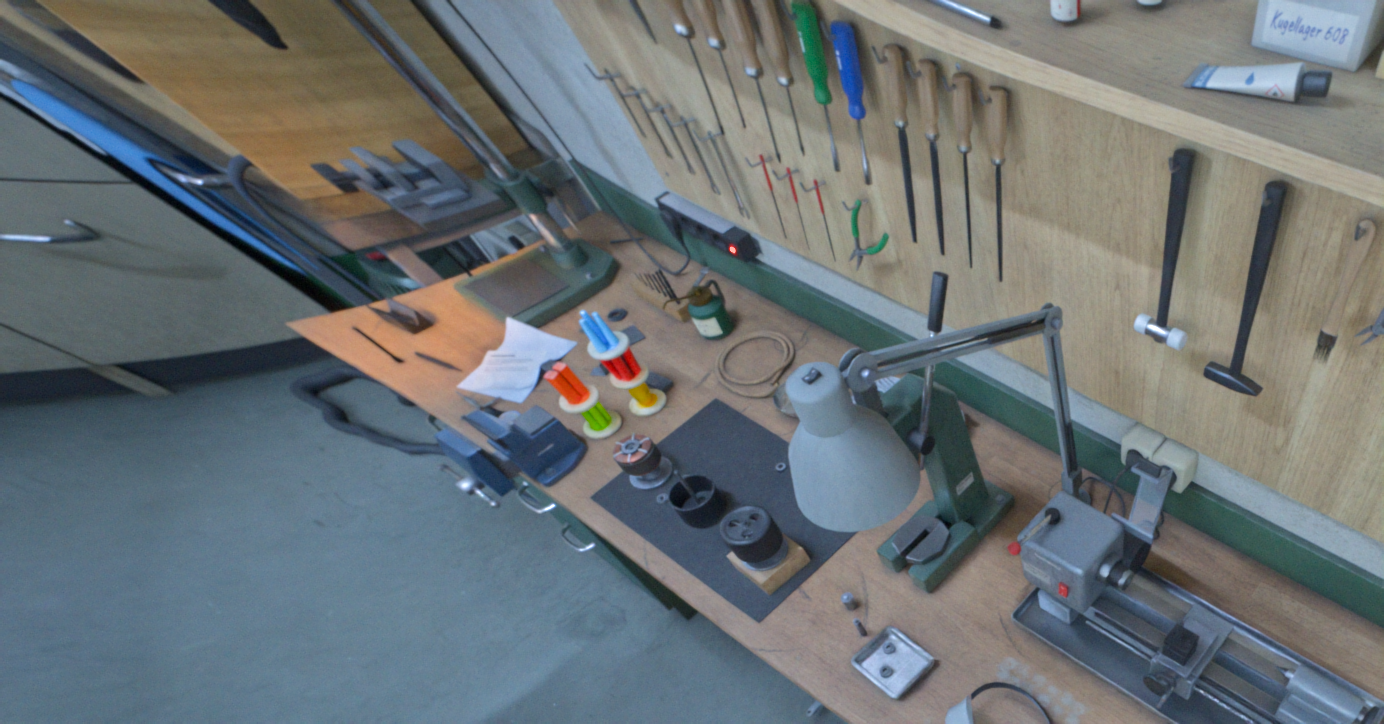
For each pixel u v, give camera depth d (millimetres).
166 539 2452
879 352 807
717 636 2250
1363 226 767
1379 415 960
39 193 2509
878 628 1317
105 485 2539
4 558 2411
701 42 1231
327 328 1709
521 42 1641
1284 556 1301
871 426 813
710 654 2221
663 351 1686
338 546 2449
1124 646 1200
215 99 1685
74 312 2589
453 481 2582
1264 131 567
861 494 824
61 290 2570
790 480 1483
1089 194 975
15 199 2503
